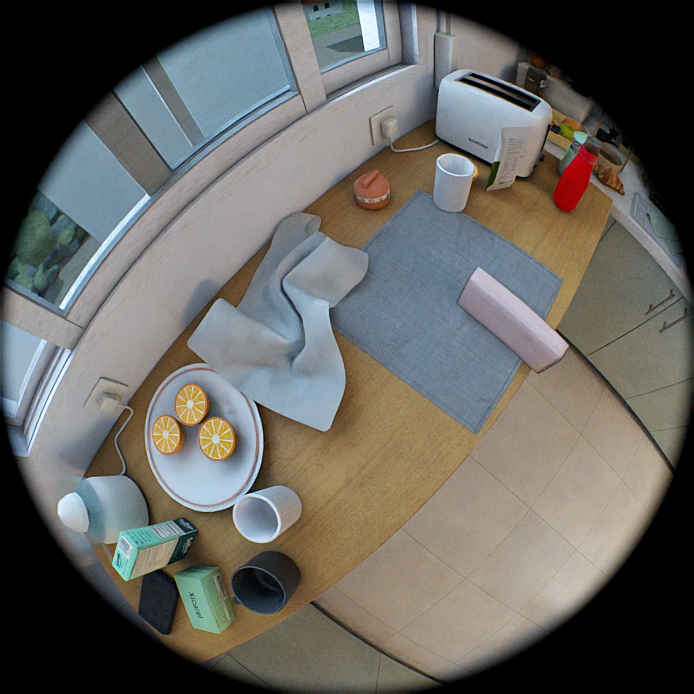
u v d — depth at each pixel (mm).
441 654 944
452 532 1174
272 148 440
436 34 407
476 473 1238
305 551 432
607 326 941
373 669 774
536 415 1263
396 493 443
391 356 505
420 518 1218
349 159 605
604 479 1088
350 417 487
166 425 480
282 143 446
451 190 509
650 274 600
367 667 774
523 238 533
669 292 558
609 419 1173
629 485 1033
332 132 509
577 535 1032
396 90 516
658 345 719
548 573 1001
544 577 998
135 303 441
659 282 580
